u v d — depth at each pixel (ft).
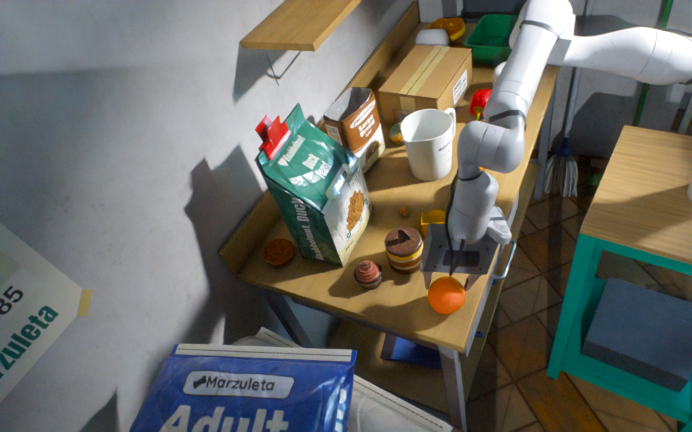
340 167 3.395
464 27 5.513
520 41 2.618
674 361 4.532
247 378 2.429
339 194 3.322
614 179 3.712
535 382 5.461
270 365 2.521
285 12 3.583
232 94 3.449
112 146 2.675
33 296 2.438
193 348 2.815
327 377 2.419
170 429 2.319
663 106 6.370
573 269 3.827
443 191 3.950
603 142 7.174
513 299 6.246
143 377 3.227
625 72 2.809
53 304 2.543
